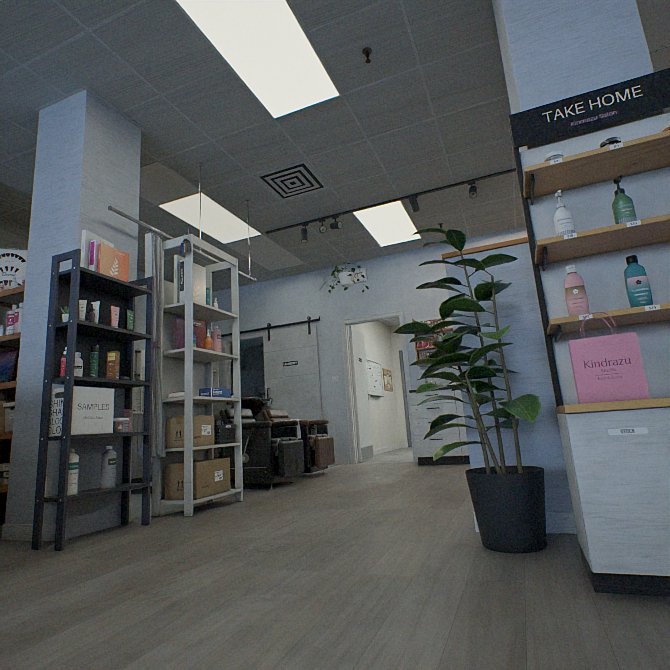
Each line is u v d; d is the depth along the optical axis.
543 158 1.859
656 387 1.577
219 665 1.045
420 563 1.693
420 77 3.280
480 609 1.250
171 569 1.841
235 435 3.691
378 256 6.715
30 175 4.128
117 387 2.999
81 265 2.787
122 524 2.908
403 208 5.246
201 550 2.115
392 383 9.782
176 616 1.350
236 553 2.018
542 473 1.811
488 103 3.602
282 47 2.929
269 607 1.370
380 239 6.079
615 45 1.853
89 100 3.175
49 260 2.997
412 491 3.464
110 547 2.305
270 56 2.993
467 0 2.701
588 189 1.773
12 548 2.442
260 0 2.600
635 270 1.512
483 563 1.642
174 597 1.513
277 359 7.050
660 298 1.618
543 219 1.818
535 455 2.071
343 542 2.079
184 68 3.053
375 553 1.865
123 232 3.294
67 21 2.657
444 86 3.384
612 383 1.338
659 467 1.254
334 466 6.179
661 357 1.586
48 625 1.350
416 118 3.719
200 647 1.141
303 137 3.861
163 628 1.271
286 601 1.408
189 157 4.026
